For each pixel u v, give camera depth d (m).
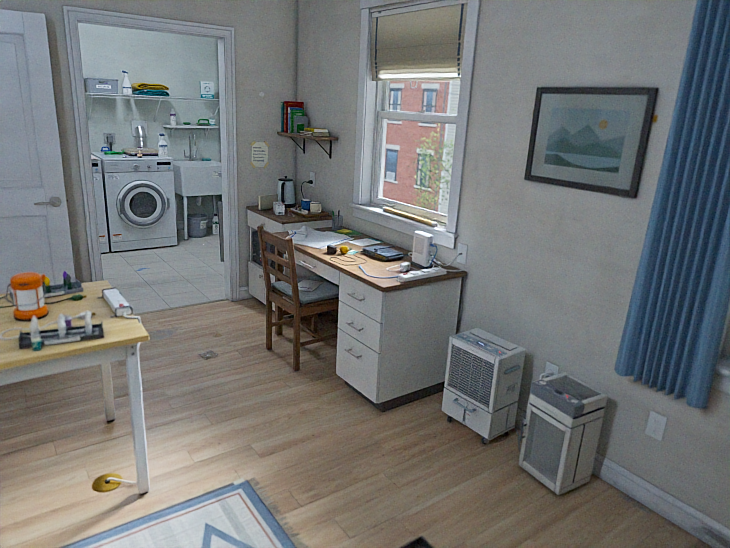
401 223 3.466
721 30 1.784
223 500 2.266
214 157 6.840
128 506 2.213
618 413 2.424
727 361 2.081
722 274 1.891
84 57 5.738
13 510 2.161
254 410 2.943
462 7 2.852
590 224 2.411
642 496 2.369
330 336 3.485
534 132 2.558
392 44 3.344
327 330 4.029
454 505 2.312
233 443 2.652
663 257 2.062
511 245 2.787
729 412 2.049
